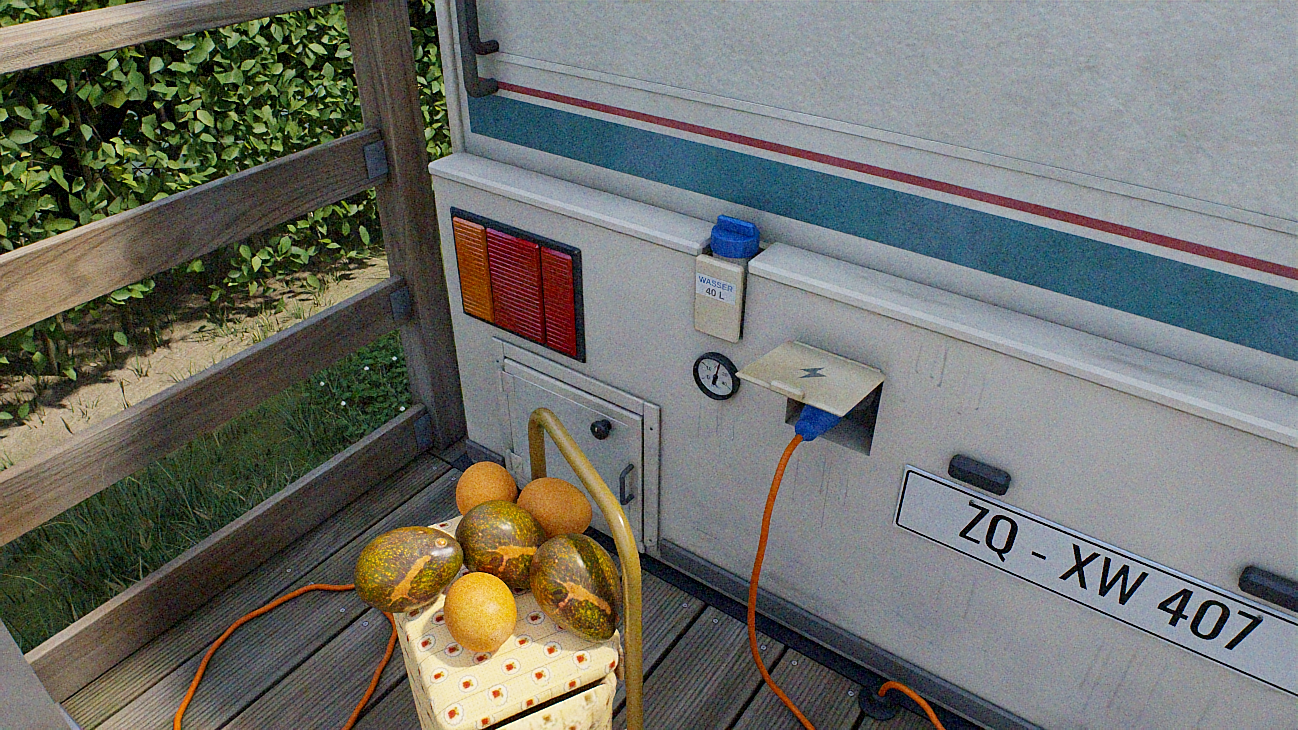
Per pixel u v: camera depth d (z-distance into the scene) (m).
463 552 0.758
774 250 1.099
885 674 1.280
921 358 1.000
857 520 1.173
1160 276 0.869
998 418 0.976
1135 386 0.860
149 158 2.758
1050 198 0.900
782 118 1.039
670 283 1.176
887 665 1.255
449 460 1.704
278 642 1.329
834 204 1.053
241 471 2.403
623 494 1.384
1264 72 0.740
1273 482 0.827
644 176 1.207
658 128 1.156
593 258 1.240
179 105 2.626
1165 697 1.011
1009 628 1.103
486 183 1.293
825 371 1.015
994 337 0.931
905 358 1.012
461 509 0.832
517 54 1.241
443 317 1.602
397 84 1.343
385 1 1.274
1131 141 0.830
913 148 0.963
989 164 0.922
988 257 0.969
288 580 1.436
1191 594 0.928
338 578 1.441
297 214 1.298
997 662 1.141
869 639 1.266
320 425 2.536
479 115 1.343
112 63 2.291
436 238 1.522
